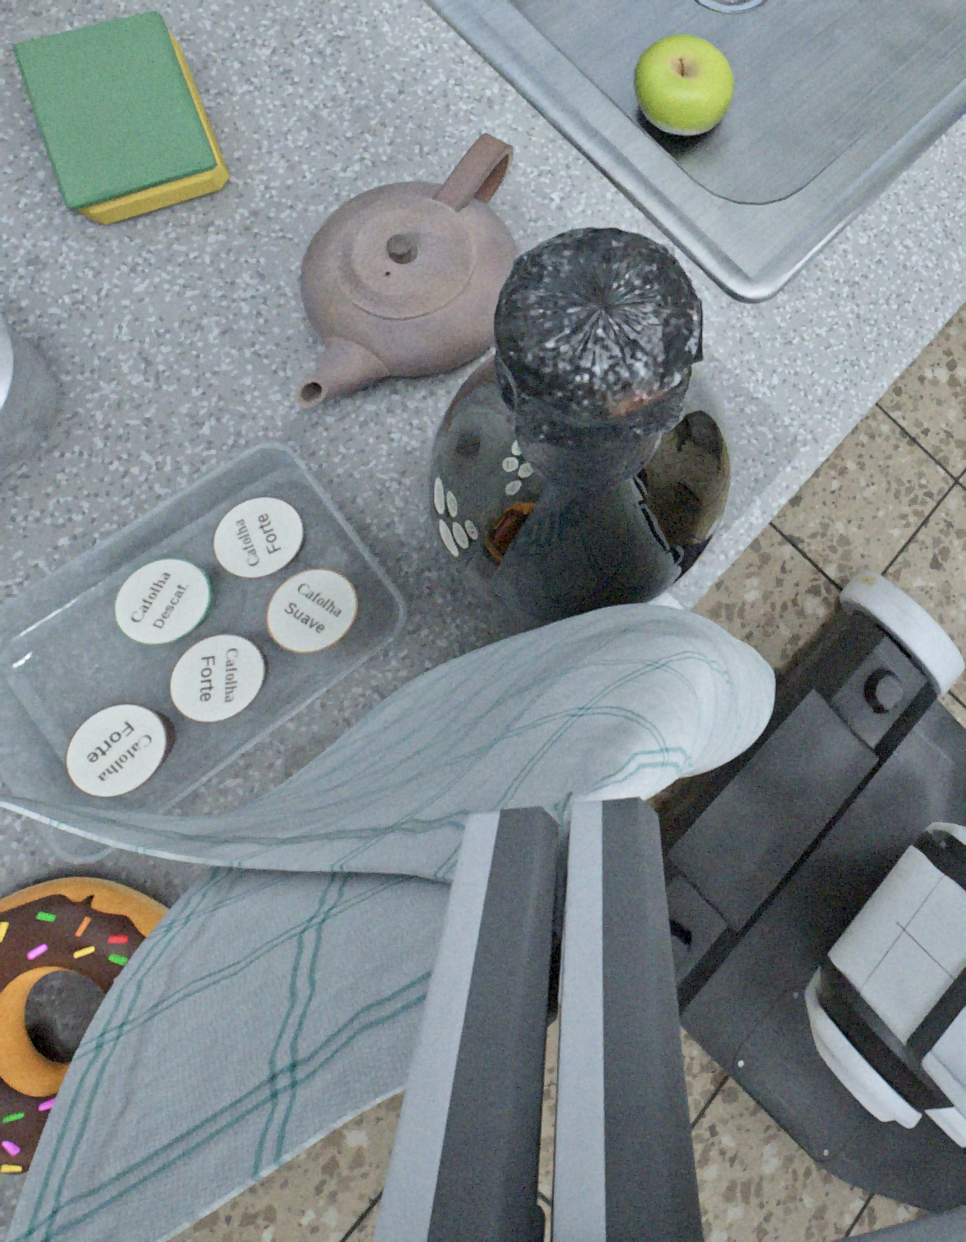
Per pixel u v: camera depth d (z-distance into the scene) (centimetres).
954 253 63.3
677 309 17.9
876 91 85.5
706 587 51.0
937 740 122.5
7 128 46.5
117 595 39.5
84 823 16.7
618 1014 7.1
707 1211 110.1
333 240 44.1
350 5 54.8
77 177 43.9
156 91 46.3
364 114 53.0
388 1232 5.2
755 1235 110.8
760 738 114.0
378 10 55.3
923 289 61.6
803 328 57.9
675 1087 6.6
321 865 13.3
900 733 119.2
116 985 12.6
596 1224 5.4
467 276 45.3
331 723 43.2
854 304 59.6
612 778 11.7
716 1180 111.5
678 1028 7.2
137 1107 10.2
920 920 72.3
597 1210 5.5
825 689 116.9
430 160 53.5
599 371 16.9
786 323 57.6
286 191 50.2
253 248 48.8
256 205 49.5
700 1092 114.1
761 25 83.7
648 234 56.5
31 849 37.9
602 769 12.0
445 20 56.4
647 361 17.4
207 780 40.9
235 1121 9.6
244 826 17.3
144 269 46.7
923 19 90.1
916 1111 68.4
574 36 77.2
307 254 44.7
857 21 87.4
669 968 7.8
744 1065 103.2
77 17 49.4
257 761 41.7
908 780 119.6
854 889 113.2
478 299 45.9
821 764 114.7
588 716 15.0
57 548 41.7
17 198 45.7
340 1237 98.0
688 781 119.3
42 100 44.4
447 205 46.4
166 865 39.3
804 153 80.9
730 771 111.7
